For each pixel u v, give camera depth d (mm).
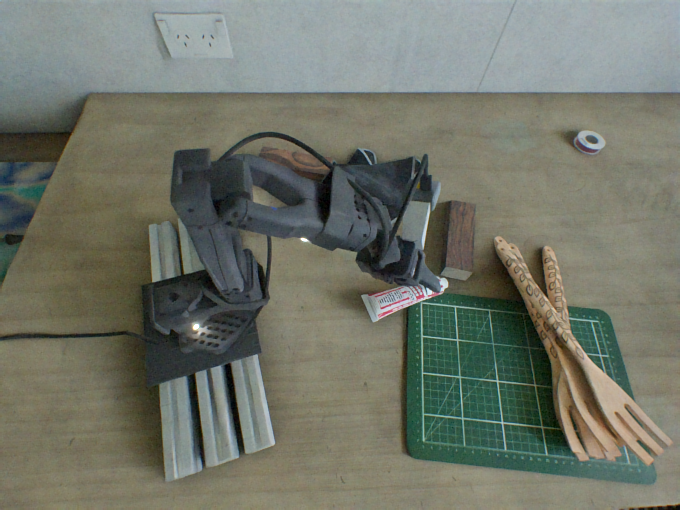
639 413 411
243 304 371
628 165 655
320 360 455
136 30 601
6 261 611
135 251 521
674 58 708
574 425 426
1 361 437
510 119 705
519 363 461
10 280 490
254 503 377
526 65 703
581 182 629
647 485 402
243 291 348
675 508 1144
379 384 443
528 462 405
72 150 614
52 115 739
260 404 397
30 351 445
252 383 408
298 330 473
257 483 386
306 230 268
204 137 643
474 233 527
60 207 554
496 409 431
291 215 254
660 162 663
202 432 382
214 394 401
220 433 381
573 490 396
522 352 468
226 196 234
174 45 617
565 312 484
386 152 645
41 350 446
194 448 382
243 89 712
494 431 419
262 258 525
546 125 701
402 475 396
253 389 405
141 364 443
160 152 620
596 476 401
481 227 570
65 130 774
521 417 428
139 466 389
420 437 413
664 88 771
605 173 643
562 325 448
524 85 743
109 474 385
